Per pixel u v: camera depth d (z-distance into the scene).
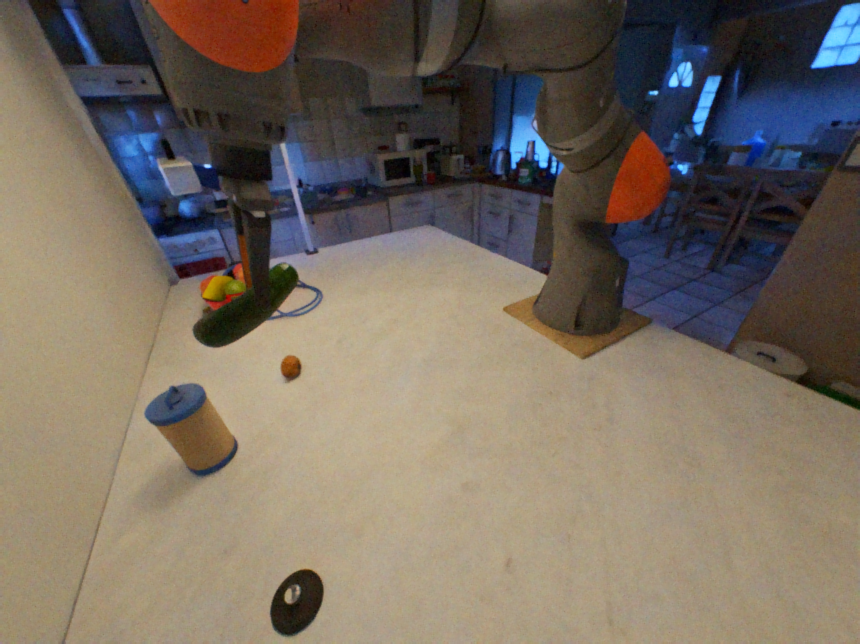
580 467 0.552
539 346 0.841
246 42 0.265
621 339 0.846
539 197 2.427
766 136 4.801
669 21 3.951
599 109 0.516
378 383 0.758
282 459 0.599
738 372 0.720
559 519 0.484
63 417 0.526
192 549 0.478
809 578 0.408
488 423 0.641
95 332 0.697
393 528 0.487
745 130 4.974
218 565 0.458
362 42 0.348
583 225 0.783
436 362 0.811
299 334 0.957
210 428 0.554
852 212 1.284
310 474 0.570
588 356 0.792
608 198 0.663
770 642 0.362
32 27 0.902
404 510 0.508
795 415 0.615
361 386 0.753
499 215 2.886
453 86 2.917
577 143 0.567
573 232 0.788
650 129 4.645
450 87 2.845
